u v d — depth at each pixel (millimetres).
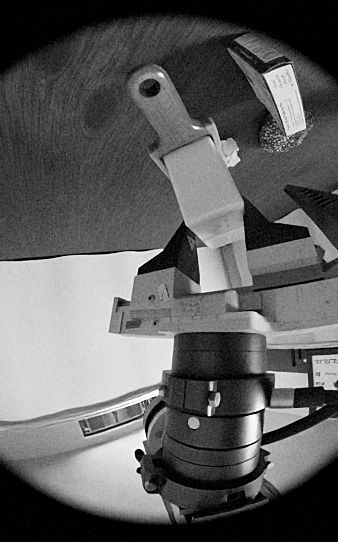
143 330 135
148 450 107
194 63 144
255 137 284
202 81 171
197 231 131
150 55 129
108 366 649
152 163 324
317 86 153
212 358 81
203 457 60
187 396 68
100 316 693
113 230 574
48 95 143
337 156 332
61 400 533
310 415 61
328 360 1559
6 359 470
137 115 214
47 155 234
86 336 641
